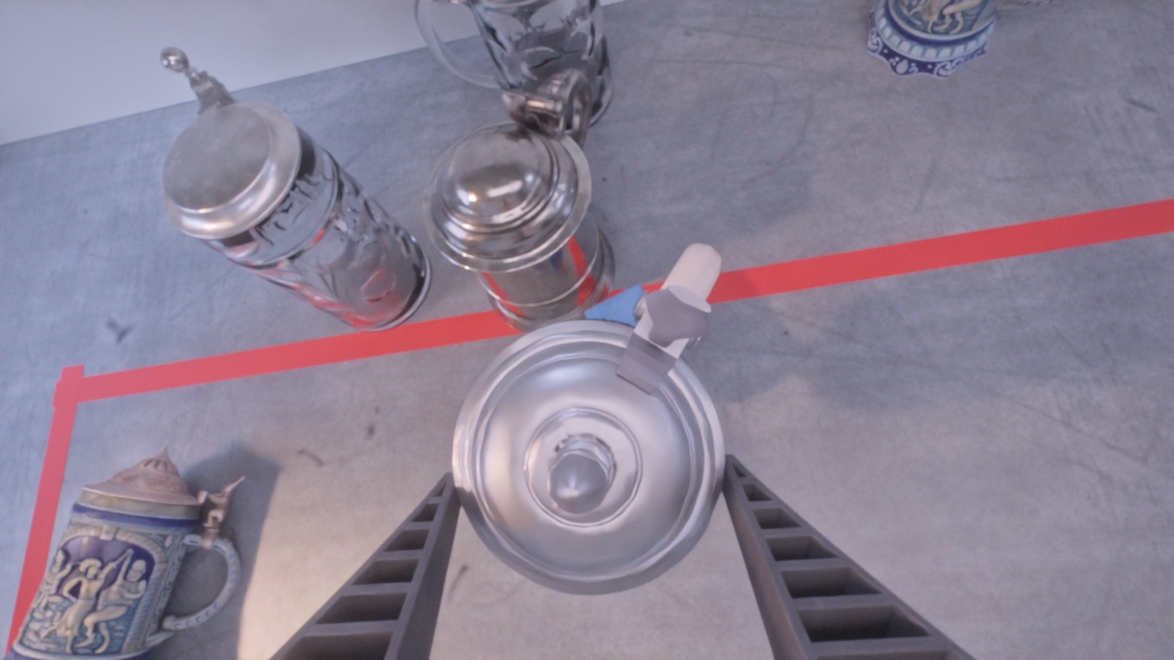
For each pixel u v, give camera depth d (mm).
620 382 149
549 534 147
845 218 498
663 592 438
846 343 467
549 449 147
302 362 560
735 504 155
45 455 585
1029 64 507
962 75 516
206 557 519
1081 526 400
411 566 143
